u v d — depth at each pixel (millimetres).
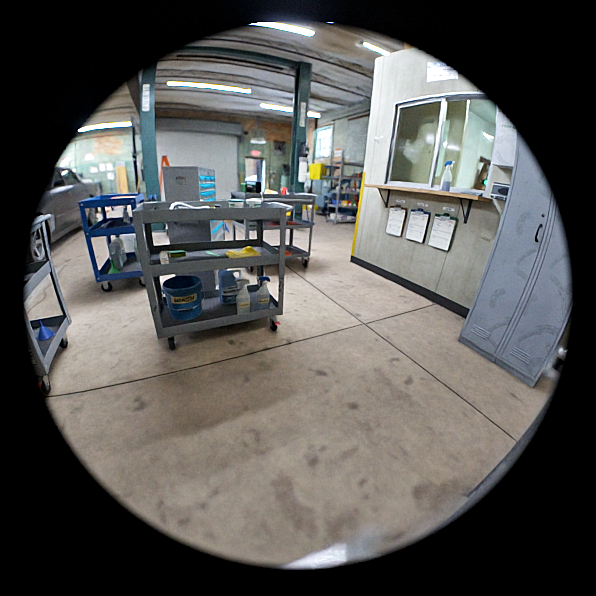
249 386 1256
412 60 1966
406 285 2635
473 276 1965
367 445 985
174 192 1665
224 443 957
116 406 1050
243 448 944
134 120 5730
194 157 10088
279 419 1086
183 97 7253
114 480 737
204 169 1789
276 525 694
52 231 2887
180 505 714
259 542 638
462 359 1542
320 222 6792
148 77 3420
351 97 6883
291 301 2185
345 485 829
